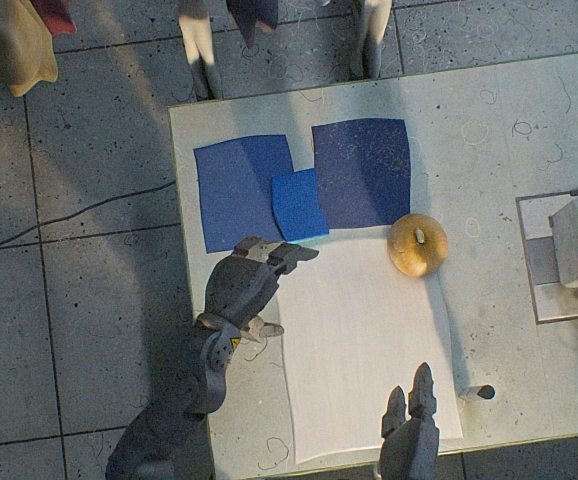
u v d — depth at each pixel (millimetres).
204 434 2512
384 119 1822
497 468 2501
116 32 2628
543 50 2619
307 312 1784
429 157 1815
